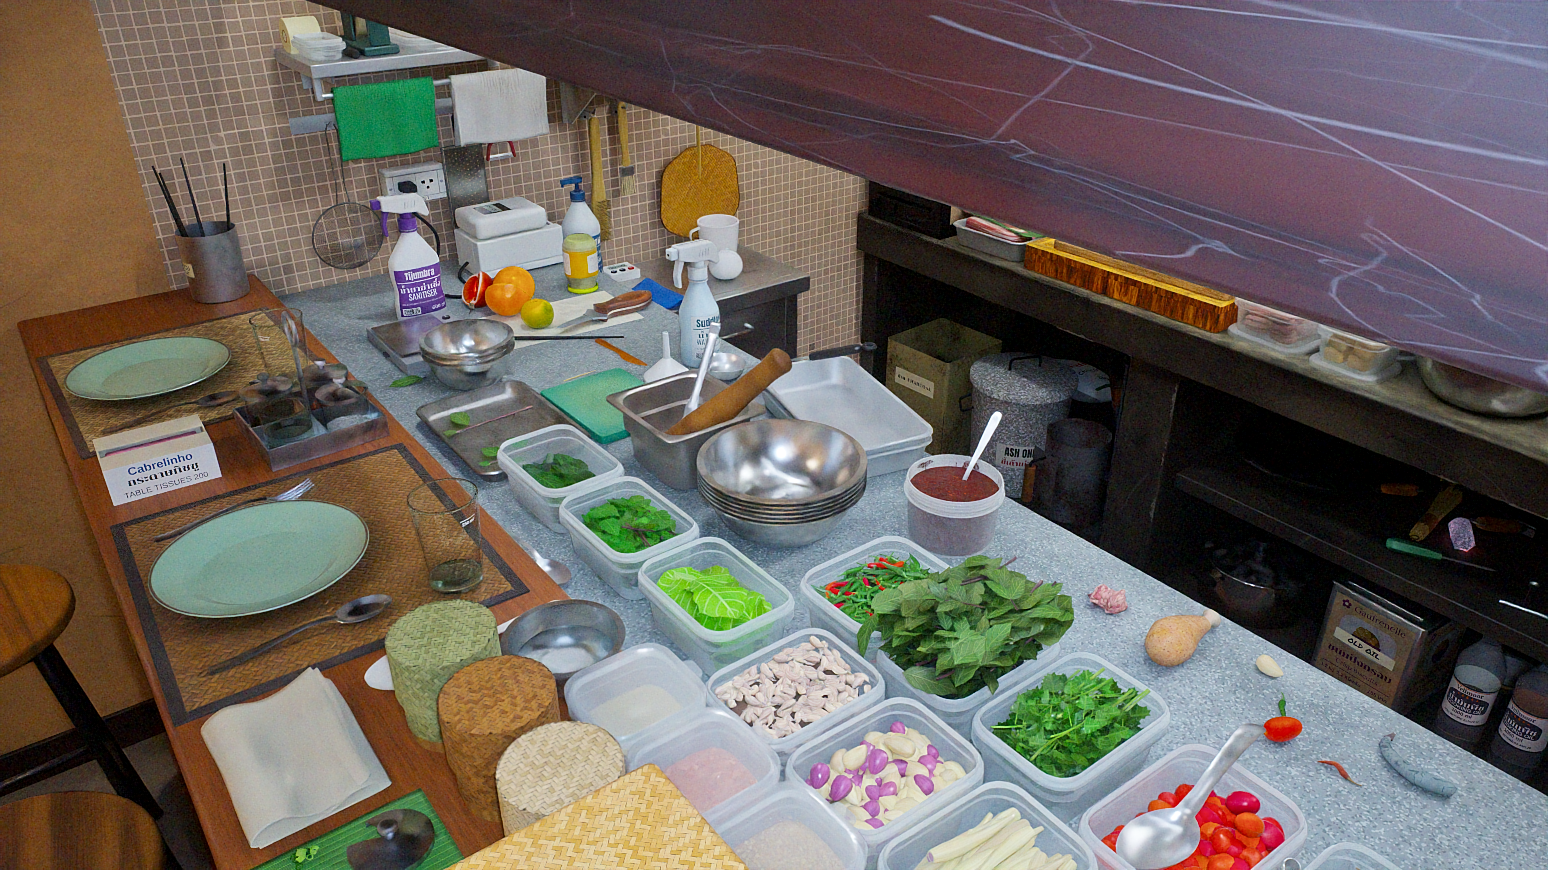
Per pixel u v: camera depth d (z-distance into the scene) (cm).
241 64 196.4
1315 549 228.7
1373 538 227.5
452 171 225.3
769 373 145.1
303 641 112.3
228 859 88.4
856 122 38.0
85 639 218.1
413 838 88.8
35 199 185.2
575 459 149.8
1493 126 22.5
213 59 193.5
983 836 86.5
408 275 197.1
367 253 218.5
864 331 319.4
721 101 44.2
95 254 193.8
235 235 196.3
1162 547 262.3
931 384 308.1
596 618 110.4
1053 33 30.4
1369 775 103.2
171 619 115.6
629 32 48.3
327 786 94.0
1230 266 28.1
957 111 34.1
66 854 125.3
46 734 220.5
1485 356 23.8
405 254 195.8
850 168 39.0
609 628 109.3
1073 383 291.7
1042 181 32.2
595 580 131.2
